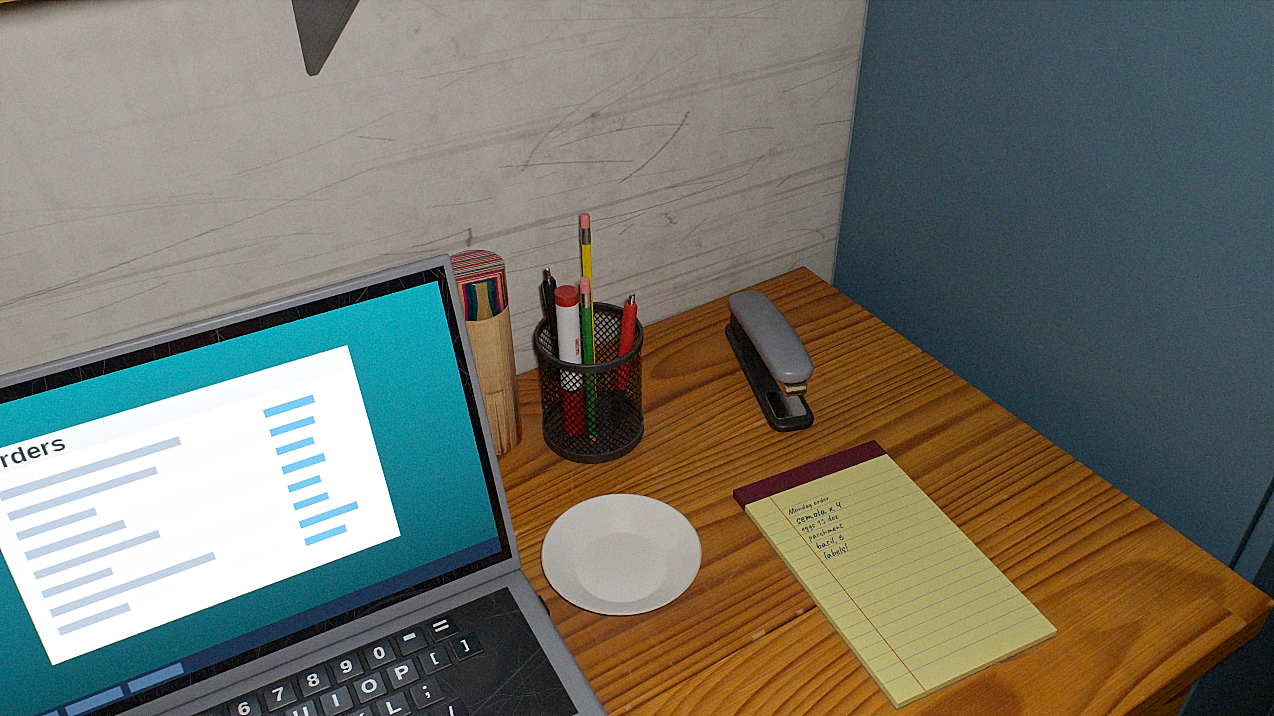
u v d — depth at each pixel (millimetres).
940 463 814
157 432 580
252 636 637
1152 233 740
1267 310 686
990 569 721
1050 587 717
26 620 576
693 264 959
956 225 900
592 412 798
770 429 846
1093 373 827
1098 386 827
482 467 677
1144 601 707
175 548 602
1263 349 698
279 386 604
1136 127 722
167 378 575
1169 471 797
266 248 721
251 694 635
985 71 817
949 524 754
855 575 718
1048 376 868
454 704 627
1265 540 750
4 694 581
